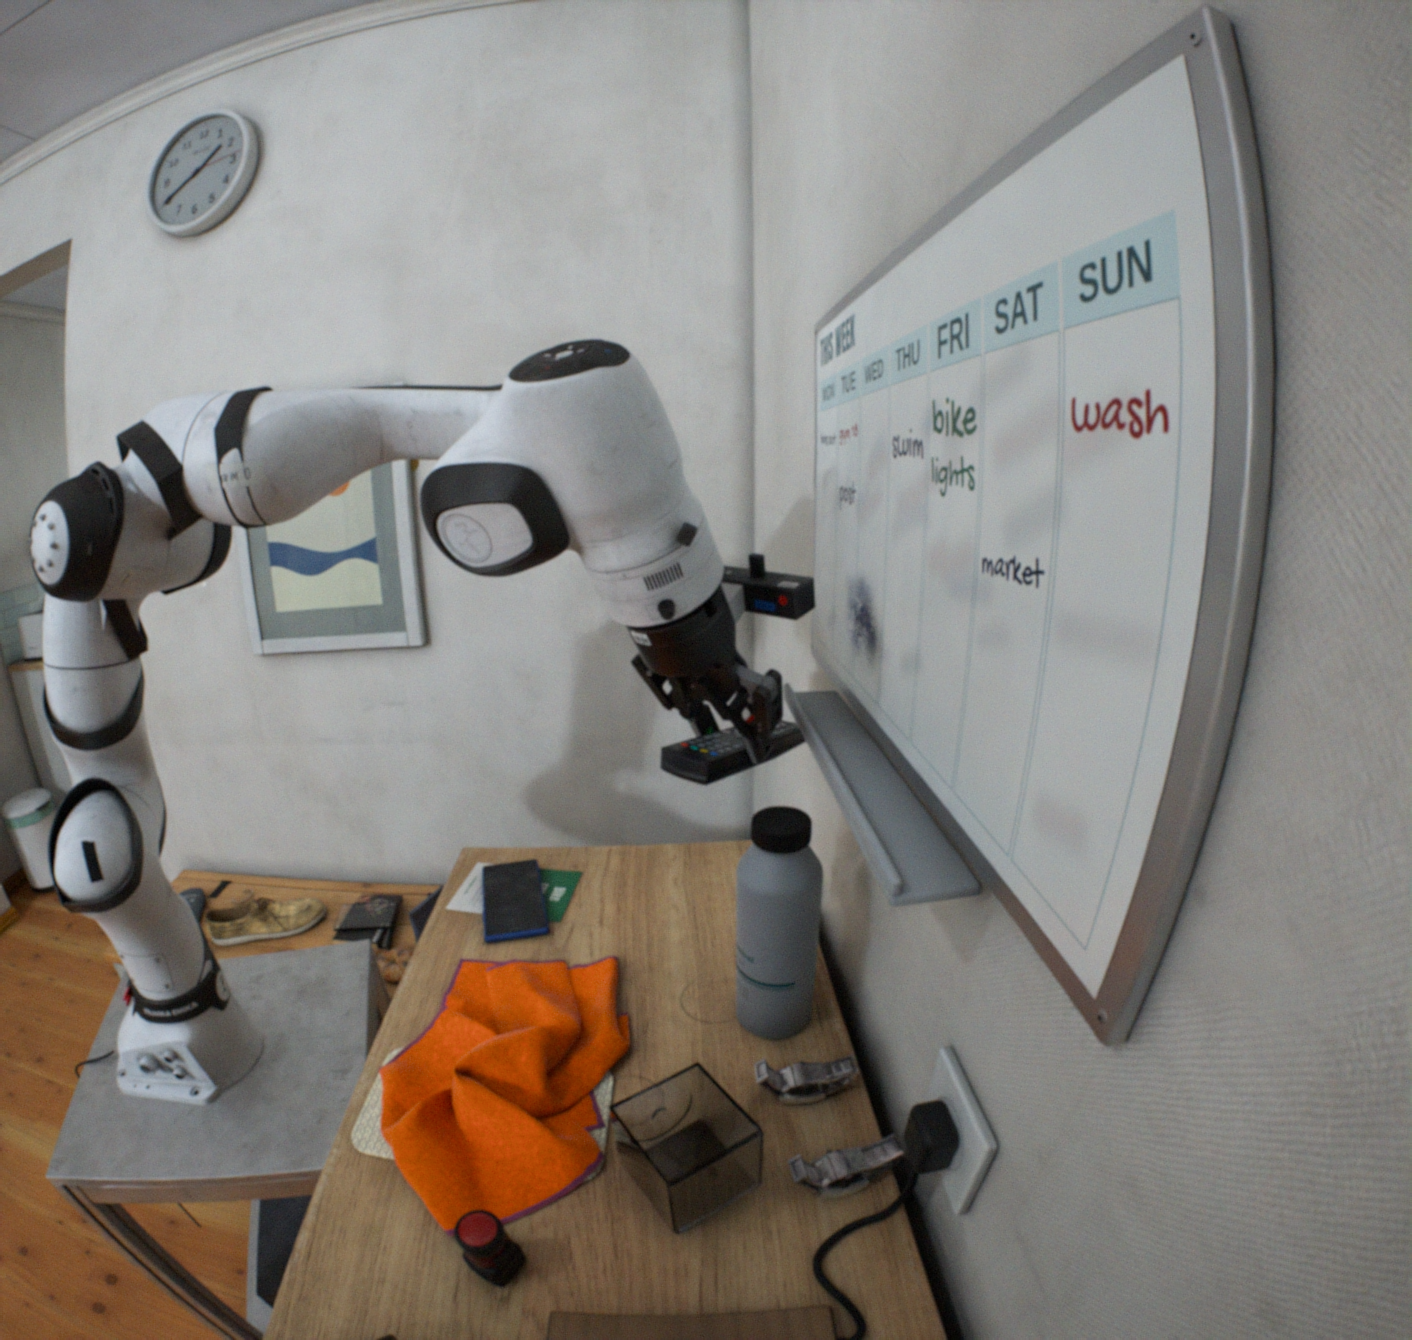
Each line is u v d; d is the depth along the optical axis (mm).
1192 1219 144
